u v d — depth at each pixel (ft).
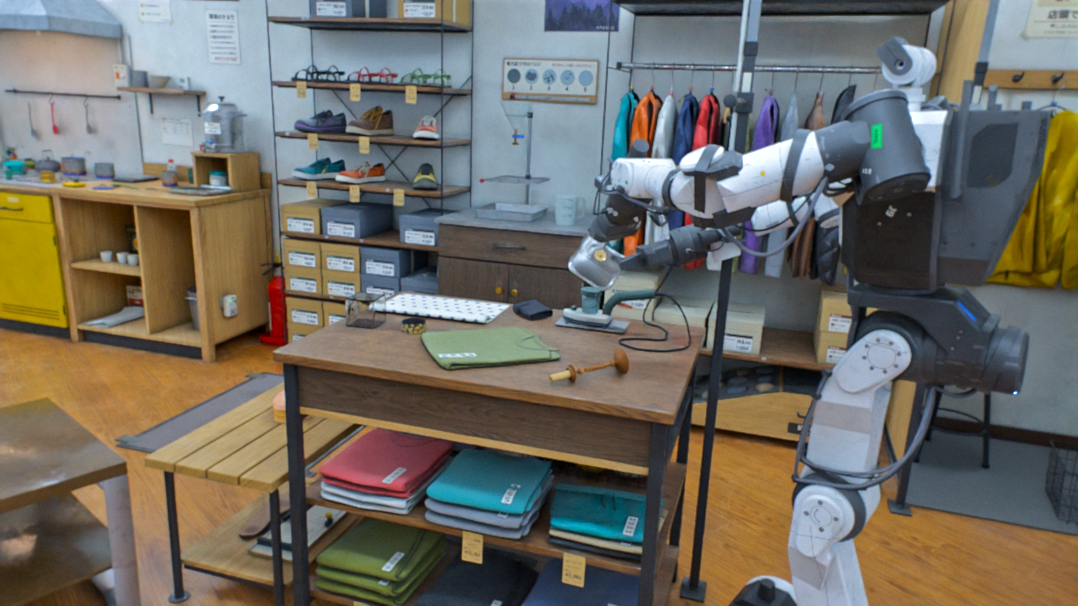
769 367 11.428
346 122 12.930
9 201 13.433
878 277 4.500
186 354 13.292
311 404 6.045
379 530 6.893
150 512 8.485
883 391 5.046
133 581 6.844
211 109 13.099
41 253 13.505
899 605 7.405
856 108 3.905
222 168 14.039
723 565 7.896
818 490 4.954
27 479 6.232
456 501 5.872
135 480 9.150
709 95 10.233
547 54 11.900
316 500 6.336
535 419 5.464
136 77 13.842
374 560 6.438
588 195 12.237
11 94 15.285
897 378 4.610
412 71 12.650
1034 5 9.877
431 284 12.153
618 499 6.157
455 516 5.974
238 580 6.901
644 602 5.492
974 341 4.331
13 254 13.708
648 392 5.370
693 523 8.653
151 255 13.188
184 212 13.795
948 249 4.223
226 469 6.438
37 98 15.115
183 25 13.770
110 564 6.691
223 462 6.555
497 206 12.234
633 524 5.775
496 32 12.064
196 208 12.342
